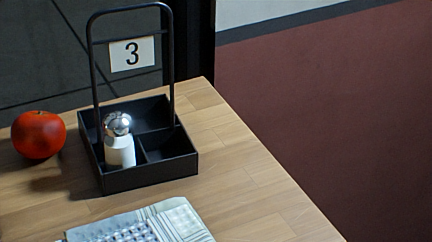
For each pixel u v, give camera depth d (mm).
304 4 1247
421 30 1431
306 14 1263
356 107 1474
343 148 1532
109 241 729
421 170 1723
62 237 762
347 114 1473
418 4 1384
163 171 823
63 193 816
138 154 861
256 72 1286
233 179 841
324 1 1265
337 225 1689
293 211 801
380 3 1334
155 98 916
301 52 1310
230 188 828
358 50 1379
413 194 1768
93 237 743
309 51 1318
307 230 778
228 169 855
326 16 1288
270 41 1260
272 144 1418
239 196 818
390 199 1732
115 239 729
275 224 784
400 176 1696
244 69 1269
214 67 1234
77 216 787
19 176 837
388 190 1706
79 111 885
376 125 1540
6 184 825
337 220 1677
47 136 828
